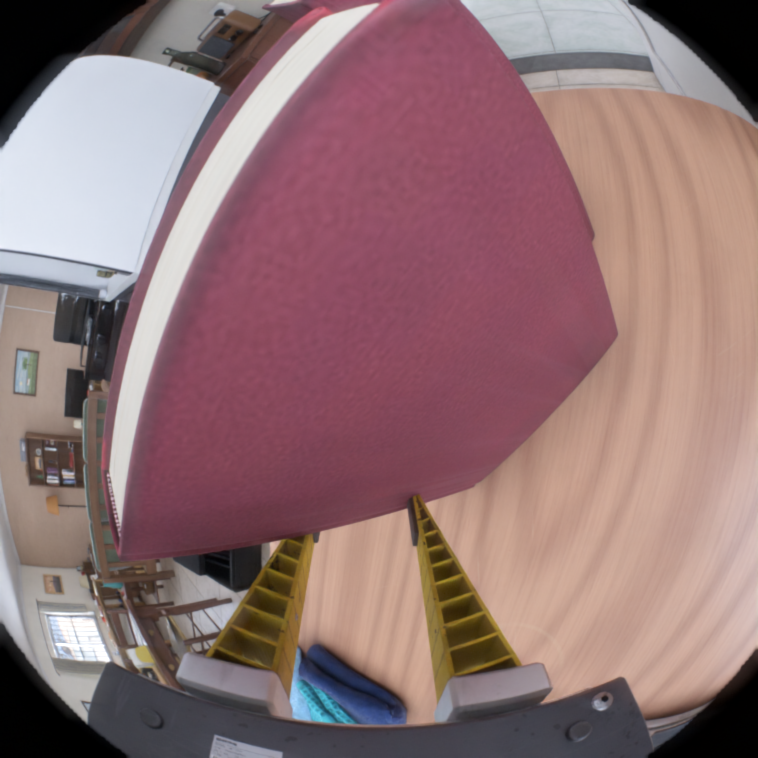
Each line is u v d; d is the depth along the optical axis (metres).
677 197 0.160
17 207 0.350
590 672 0.164
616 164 0.189
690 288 0.160
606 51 0.717
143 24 0.419
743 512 0.122
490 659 0.085
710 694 0.066
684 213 0.158
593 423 0.200
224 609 2.029
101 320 1.364
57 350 3.712
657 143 0.163
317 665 0.304
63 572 3.530
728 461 0.137
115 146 0.520
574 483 0.203
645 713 0.115
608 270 0.198
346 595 0.313
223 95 0.706
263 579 0.106
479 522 0.242
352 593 0.309
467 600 0.103
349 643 0.306
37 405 3.479
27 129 0.236
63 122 0.353
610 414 0.193
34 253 0.441
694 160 0.144
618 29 0.620
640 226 0.181
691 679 0.101
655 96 0.152
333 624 0.322
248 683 0.060
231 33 0.639
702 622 0.120
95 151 0.481
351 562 0.313
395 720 0.228
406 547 0.277
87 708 1.113
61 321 1.565
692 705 0.078
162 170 0.646
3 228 0.332
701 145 0.135
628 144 0.180
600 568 0.182
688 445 0.158
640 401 0.181
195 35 0.745
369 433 0.096
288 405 0.069
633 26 0.540
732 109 0.163
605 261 0.199
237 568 1.609
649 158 0.170
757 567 0.100
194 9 0.545
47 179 0.398
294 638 0.092
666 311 0.172
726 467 0.137
